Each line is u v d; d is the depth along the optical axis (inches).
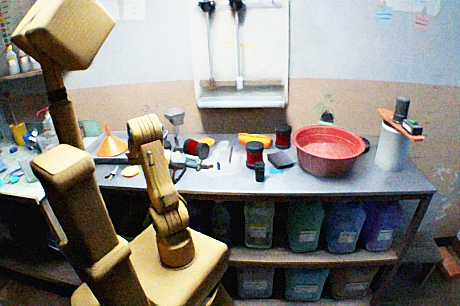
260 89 45.63
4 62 49.58
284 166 38.85
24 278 58.27
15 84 51.99
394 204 35.35
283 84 44.63
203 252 29.43
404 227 56.66
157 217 24.60
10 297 52.37
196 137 50.21
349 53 40.88
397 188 32.08
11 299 51.90
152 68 46.86
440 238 57.21
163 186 24.20
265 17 39.74
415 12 35.36
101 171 41.19
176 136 45.83
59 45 15.36
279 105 43.49
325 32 39.94
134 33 44.06
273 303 49.37
